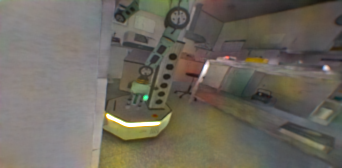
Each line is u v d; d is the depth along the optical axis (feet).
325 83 5.740
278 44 8.776
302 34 7.117
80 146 0.874
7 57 0.496
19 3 0.447
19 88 0.559
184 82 11.287
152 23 9.107
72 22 0.542
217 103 4.686
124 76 5.431
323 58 7.002
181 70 10.475
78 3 0.523
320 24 7.164
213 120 4.221
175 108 4.698
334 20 6.745
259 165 2.479
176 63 2.436
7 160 0.679
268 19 9.373
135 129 2.195
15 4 0.444
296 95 6.542
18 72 0.533
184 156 2.369
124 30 8.436
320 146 2.566
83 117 0.781
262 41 9.625
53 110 0.674
